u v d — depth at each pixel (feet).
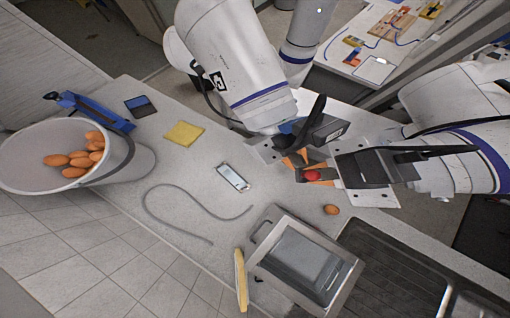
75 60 1.939
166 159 1.971
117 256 1.197
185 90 5.883
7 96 1.739
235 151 2.041
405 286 1.595
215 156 2.007
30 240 0.979
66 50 1.824
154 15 4.846
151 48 6.601
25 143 1.271
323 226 1.757
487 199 4.695
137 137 2.064
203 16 0.444
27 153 1.293
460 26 2.132
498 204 4.759
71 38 6.651
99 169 1.189
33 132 1.274
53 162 1.359
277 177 1.938
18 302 0.188
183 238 1.669
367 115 2.835
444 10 4.176
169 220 1.726
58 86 1.996
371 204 0.610
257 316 1.384
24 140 1.259
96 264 1.058
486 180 0.426
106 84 2.353
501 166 0.400
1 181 1.085
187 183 1.875
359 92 3.650
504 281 1.629
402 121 4.035
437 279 1.626
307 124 0.435
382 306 1.531
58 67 1.872
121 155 1.359
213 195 1.836
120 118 1.982
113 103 2.239
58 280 0.869
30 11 7.177
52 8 7.305
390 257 1.676
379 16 3.931
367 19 3.870
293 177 1.945
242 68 0.515
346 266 1.111
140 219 1.720
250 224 1.739
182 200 1.805
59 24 6.934
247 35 0.477
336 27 7.515
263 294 1.523
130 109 2.165
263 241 1.114
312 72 3.834
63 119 1.277
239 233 1.704
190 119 2.188
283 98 0.597
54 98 1.411
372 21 3.848
